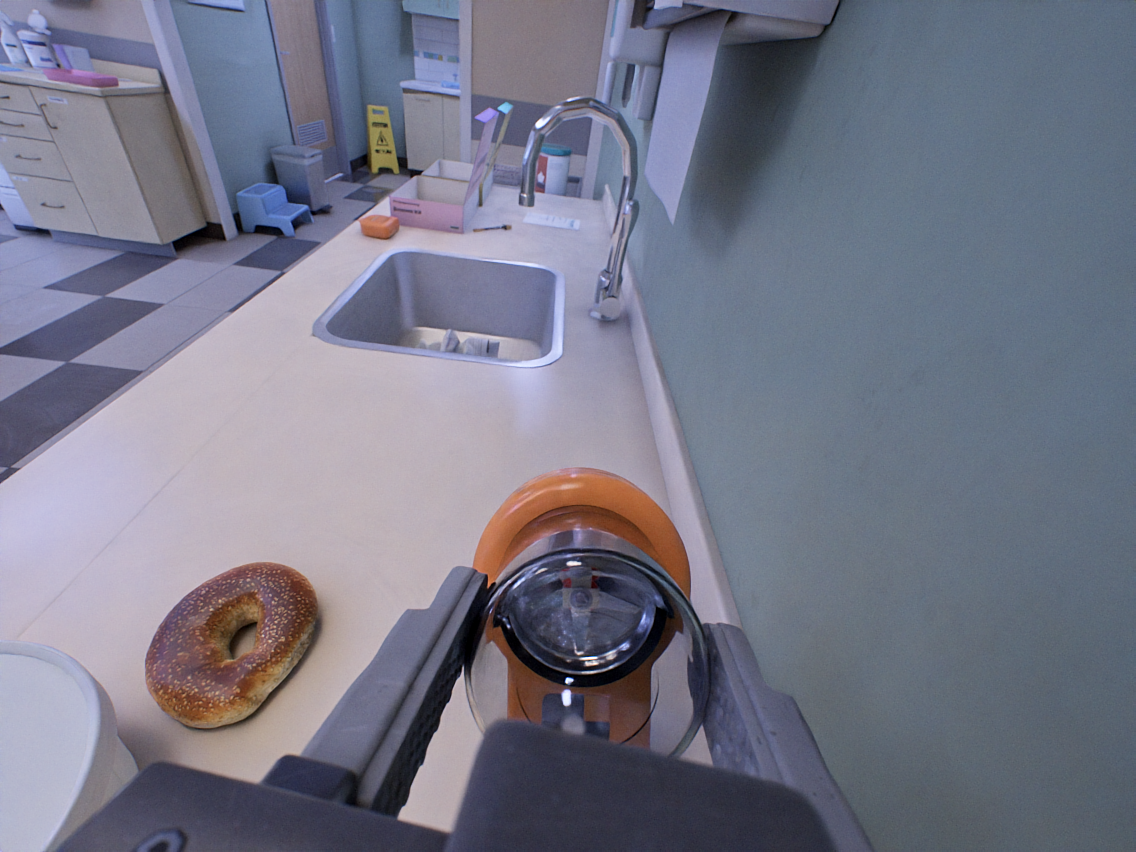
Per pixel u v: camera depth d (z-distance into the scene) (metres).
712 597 0.356
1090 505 0.137
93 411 1.798
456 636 0.109
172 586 0.358
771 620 0.293
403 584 0.381
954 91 0.202
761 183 0.378
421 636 0.104
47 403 1.803
